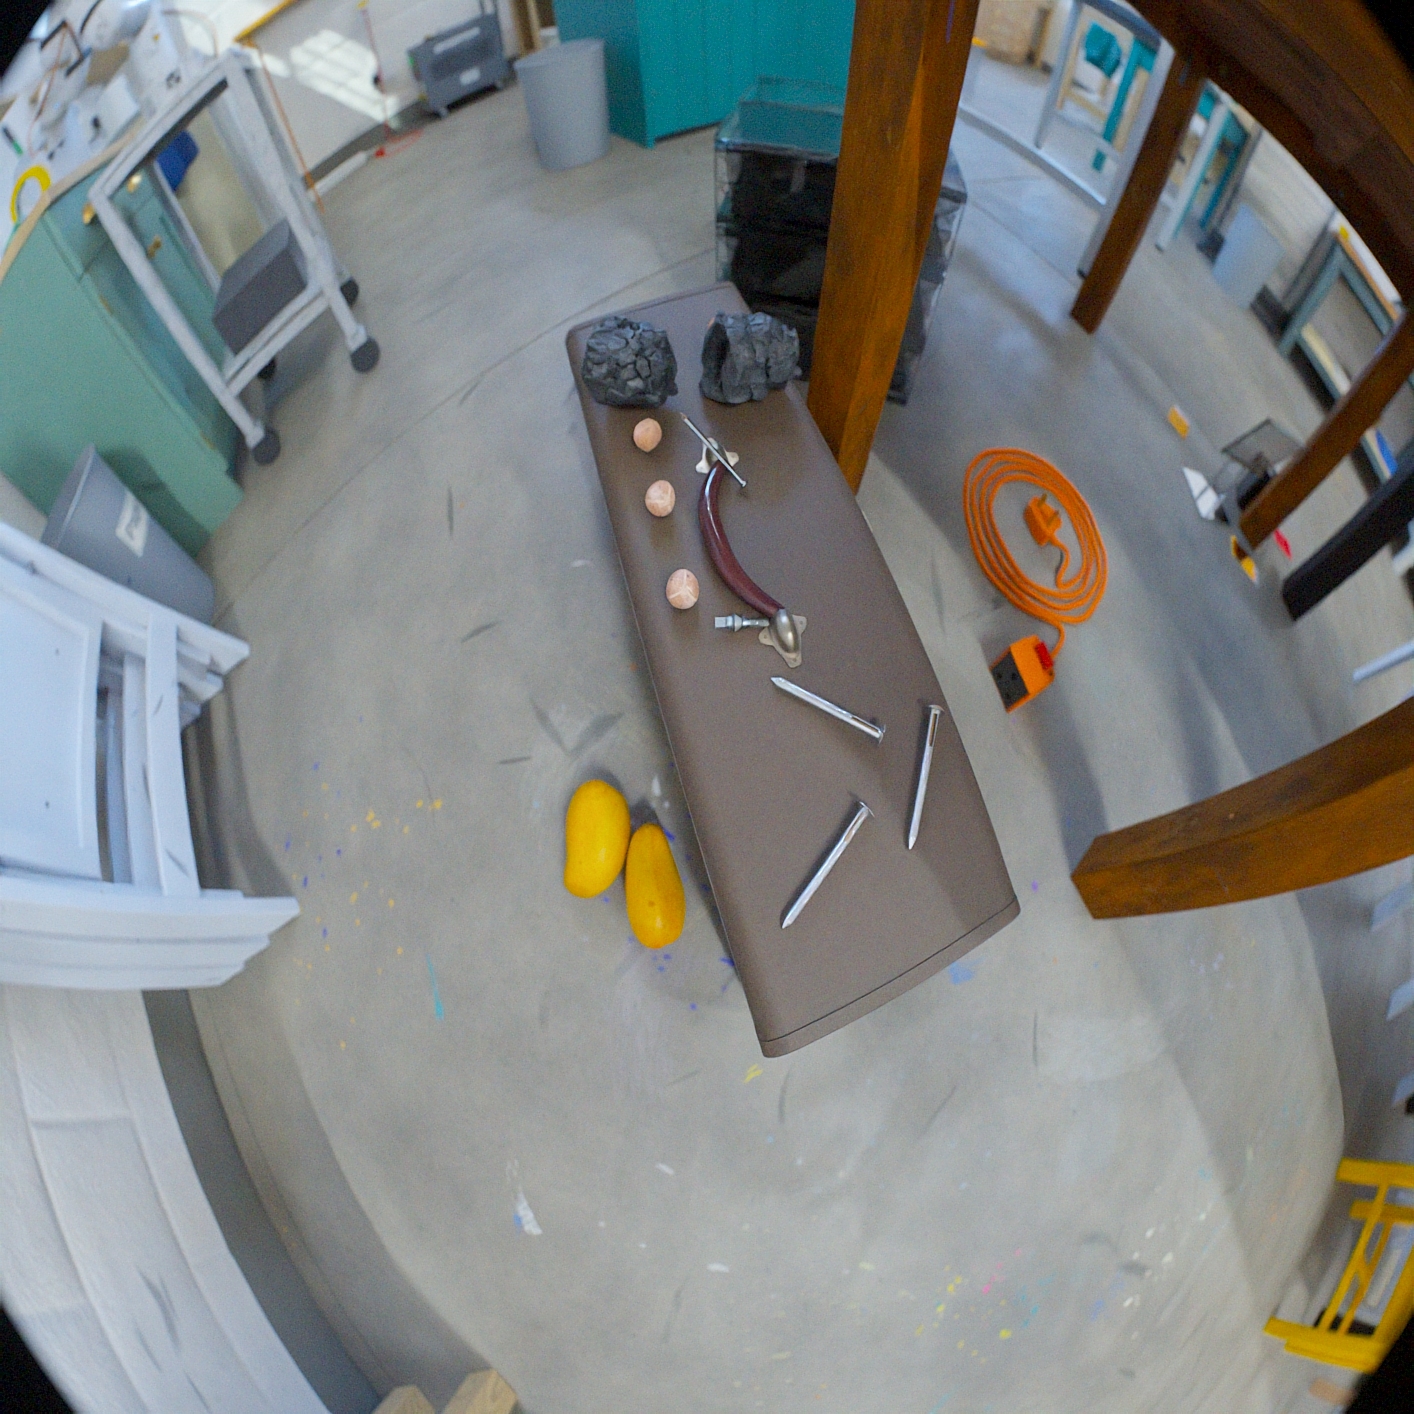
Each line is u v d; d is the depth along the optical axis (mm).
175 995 446
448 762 600
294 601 685
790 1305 393
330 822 576
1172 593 655
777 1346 372
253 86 368
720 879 327
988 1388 305
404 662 643
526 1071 491
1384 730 127
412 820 578
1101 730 590
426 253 1005
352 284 927
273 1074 461
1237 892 278
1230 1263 263
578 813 518
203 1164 322
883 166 298
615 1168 457
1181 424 791
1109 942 504
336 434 801
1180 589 658
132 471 505
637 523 404
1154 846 395
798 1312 389
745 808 337
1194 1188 354
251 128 327
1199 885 326
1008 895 312
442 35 1272
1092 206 792
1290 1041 389
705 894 551
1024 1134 441
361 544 710
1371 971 361
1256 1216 282
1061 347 839
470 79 1426
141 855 357
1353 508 794
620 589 664
